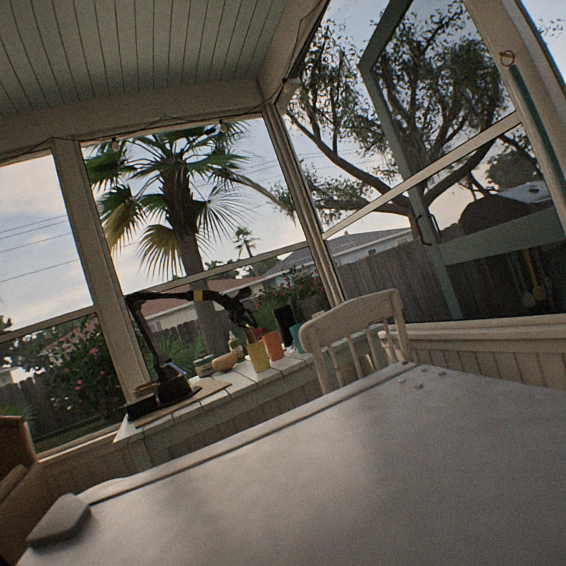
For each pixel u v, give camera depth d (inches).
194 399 48.14
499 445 8.67
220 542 8.71
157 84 77.89
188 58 73.26
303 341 36.23
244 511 9.91
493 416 10.18
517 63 33.56
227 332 311.06
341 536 7.55
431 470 8.82
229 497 11.01
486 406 10.95
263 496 10.44
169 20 60.95
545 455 7.48
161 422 42.77
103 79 69.30
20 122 67.73
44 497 52.63
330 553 7.11
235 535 8.84
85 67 63.90
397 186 58.62
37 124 69.00
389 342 41.38
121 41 61.37
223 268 80.32
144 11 56.69
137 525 10.77
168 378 51.85
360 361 86.88
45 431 248.44
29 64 56.64
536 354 42.74
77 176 70.64
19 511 44.08
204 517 10.21
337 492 9.38
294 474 11.20
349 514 8.26
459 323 54.79
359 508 8.36
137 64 69.40
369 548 6.87
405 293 98.59
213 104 84.18
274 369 51.39
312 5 60.12
